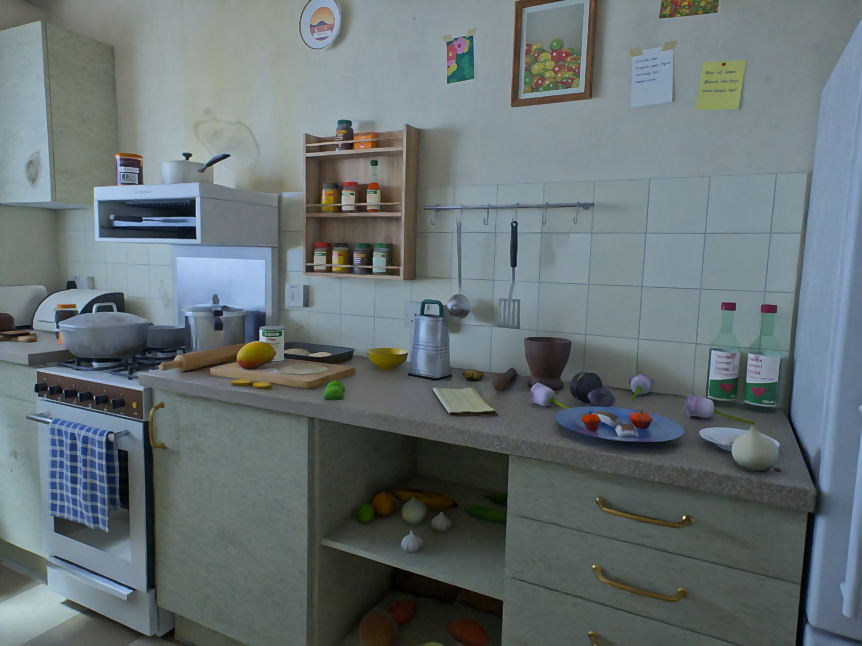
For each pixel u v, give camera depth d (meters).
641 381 1.579
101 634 1.922
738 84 1.482
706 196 1.533
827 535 0.957
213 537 1.686
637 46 1.583
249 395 1.515
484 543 1.532
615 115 1.624
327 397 1.448
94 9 2.584
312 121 2.101
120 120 2.575
